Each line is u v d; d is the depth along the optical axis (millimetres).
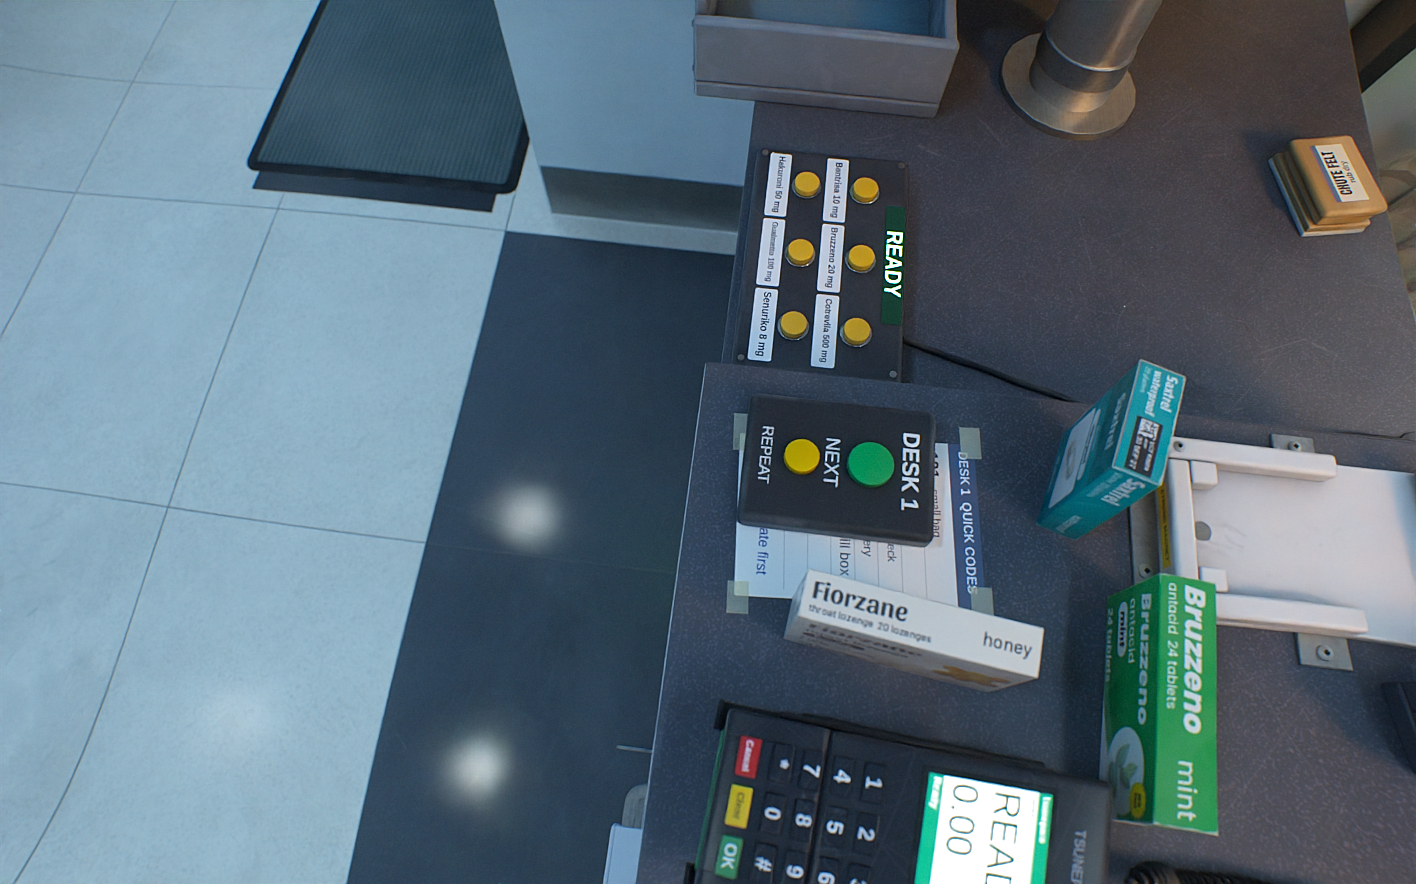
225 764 1364
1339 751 440
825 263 732
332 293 1713
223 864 1304
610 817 1335
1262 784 433
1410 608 462
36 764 1365
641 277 1723
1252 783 434
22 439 1593
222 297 1713
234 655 1434
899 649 406
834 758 372
